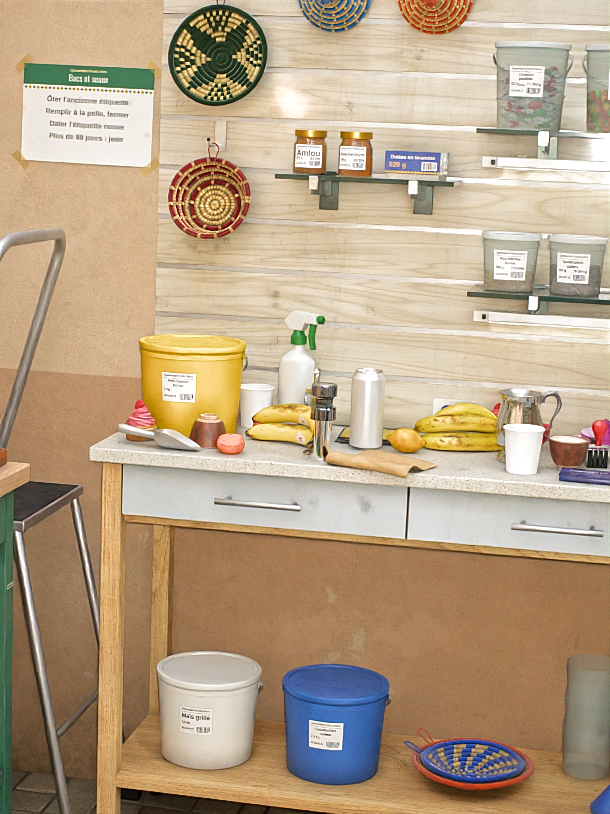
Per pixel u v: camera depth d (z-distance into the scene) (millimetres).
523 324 3323
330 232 3373
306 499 3051
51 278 3436
